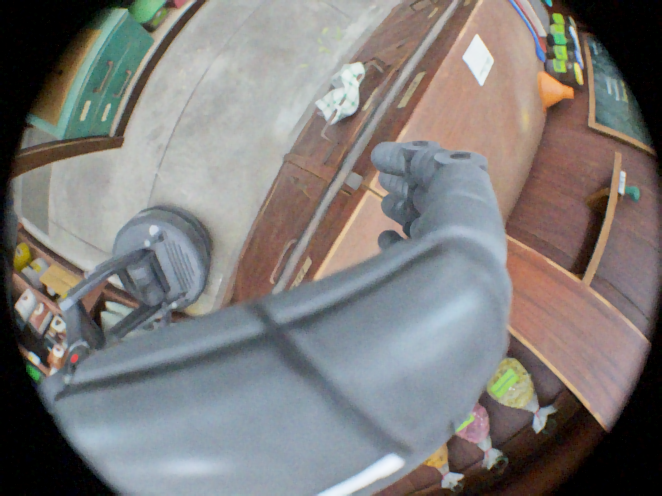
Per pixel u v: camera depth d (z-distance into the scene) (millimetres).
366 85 485
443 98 229
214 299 1209
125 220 806
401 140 238
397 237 117
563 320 107
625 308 110
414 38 354
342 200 347
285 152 1011
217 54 659
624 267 132
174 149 793
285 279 274
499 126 284
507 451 184
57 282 493
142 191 799
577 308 98
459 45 194
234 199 1019
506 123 288
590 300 88
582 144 240
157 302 724
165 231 724
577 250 246
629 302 103
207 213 993
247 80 781
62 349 301
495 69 229
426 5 379
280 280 275
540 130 343
